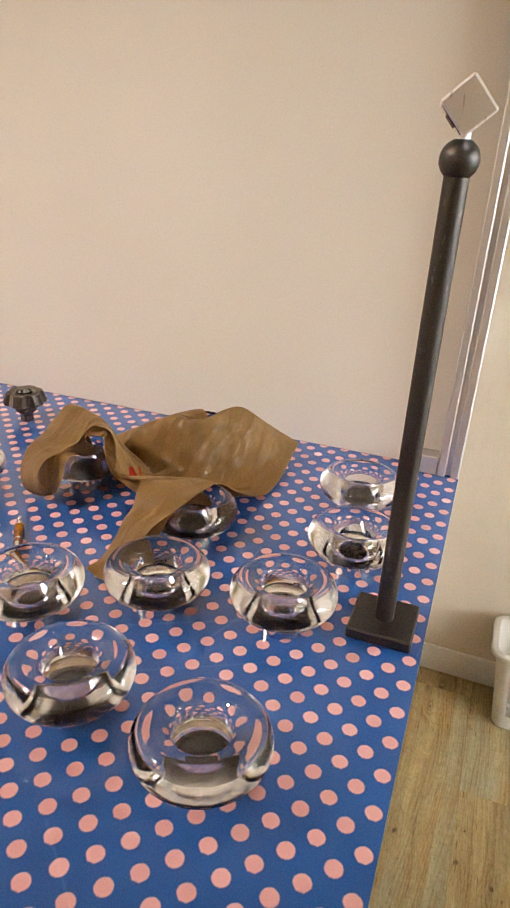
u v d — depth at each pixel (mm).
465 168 441
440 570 1693
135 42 859
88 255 1007
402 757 1549
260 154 860
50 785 459
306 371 958
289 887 404
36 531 747
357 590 676
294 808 452
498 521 1583
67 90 916
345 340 919
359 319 901
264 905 394
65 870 407
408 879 1292
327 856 423
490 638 1718
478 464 1545
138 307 1013
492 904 1257
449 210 457
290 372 968
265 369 980
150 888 399
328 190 848
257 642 599
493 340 1423
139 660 572
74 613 623
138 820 439
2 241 1052
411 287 860
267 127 844
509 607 1663
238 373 998
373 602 640
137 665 566
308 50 792
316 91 807
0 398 1106
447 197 454
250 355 979
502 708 1605
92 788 458
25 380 1149
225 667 569
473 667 1762
